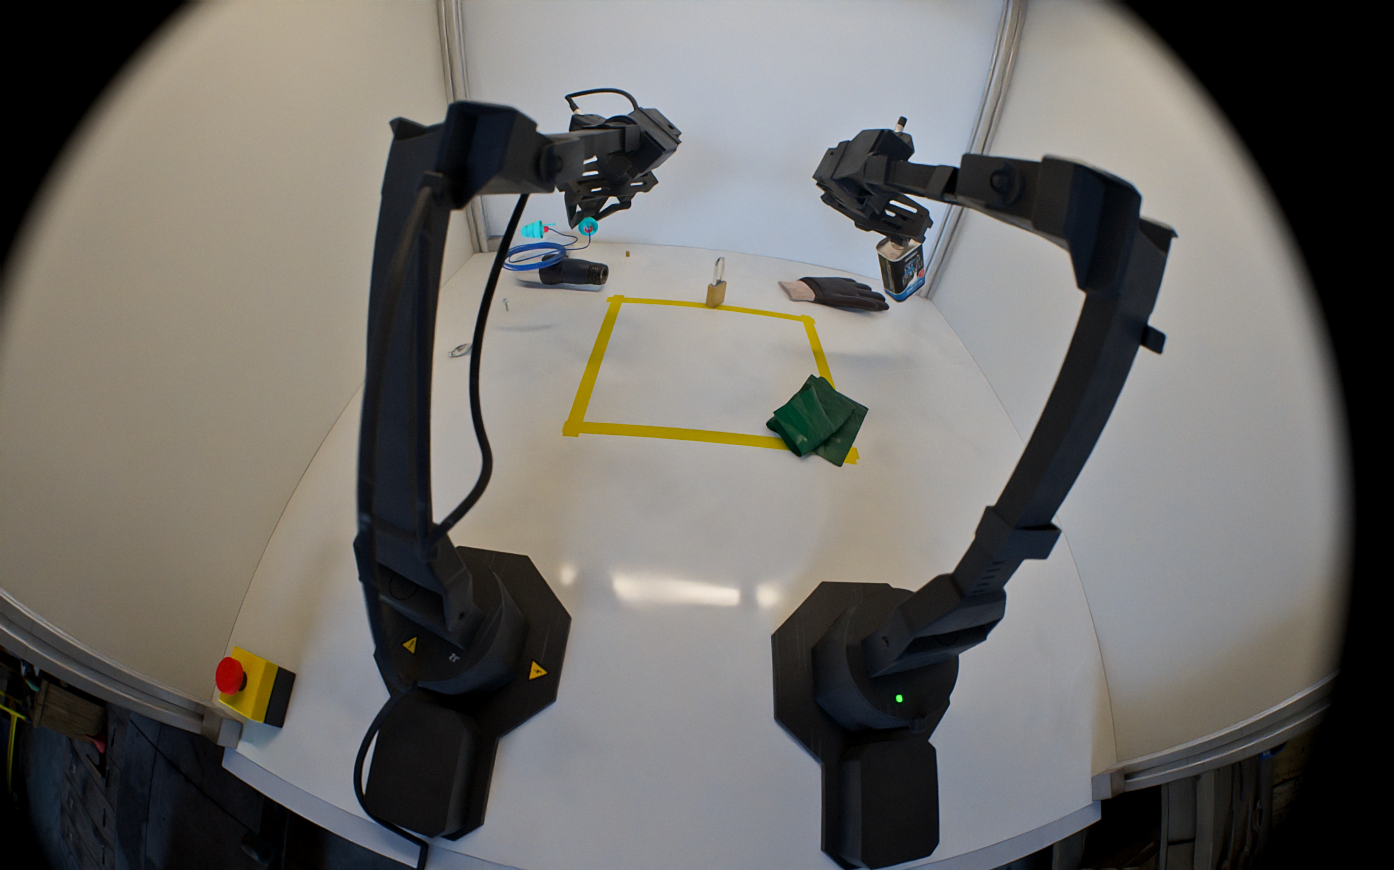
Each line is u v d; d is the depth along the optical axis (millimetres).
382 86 372
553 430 554
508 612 345
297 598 404
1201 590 214
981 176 127
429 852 280
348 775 306
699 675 388
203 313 266
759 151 693
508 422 562
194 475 303
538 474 513
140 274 158
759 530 479
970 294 720
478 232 871
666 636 409
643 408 581
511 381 611
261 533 428
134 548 218
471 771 312
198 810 729
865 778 285
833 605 420
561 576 440
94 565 162
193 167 157
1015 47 258
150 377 215
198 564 315
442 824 256
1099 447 413
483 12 396
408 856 274
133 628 209
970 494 524
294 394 461
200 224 209
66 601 121
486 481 250
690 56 516
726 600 431
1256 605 121
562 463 523
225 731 279
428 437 199
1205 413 204
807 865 286
